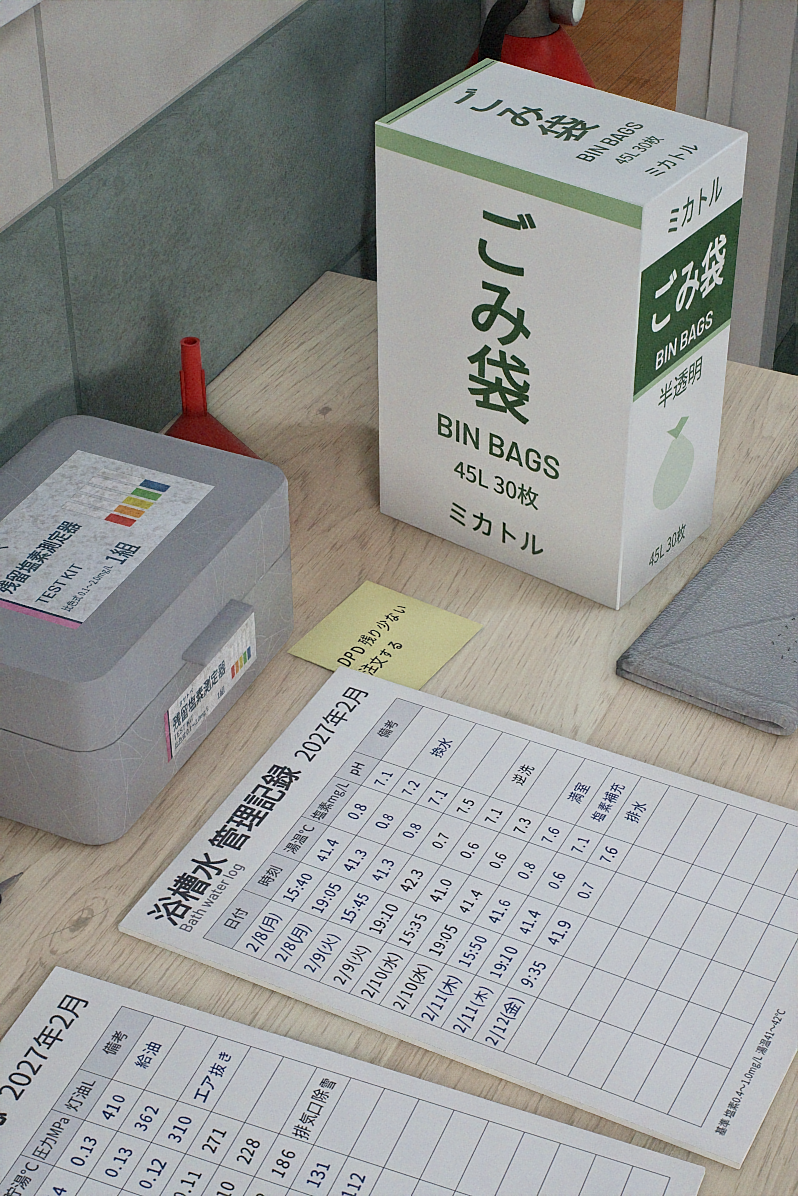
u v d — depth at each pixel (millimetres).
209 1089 925
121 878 1032
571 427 1149
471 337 1161
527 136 1113
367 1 1459
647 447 1151
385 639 1174
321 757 1093
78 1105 918
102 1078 930
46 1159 896
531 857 1035
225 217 1354
